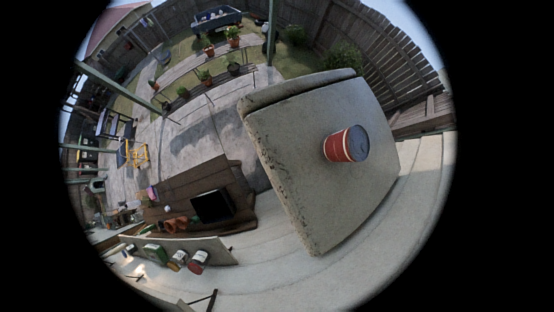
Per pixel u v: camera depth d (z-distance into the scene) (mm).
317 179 243
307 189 239
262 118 277
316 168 249
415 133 296
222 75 1467
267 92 296
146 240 274
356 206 214
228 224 713
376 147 251
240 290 139
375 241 117
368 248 115
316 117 275
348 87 300
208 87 1429
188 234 624
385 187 214
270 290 125
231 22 1895
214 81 1448
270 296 103
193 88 1441
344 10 730
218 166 818
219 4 2442
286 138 266
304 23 1734
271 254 319
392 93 845
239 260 316
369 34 693
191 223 673
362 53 1028
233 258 296
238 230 609
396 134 455
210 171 810
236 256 349
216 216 696
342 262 130
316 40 1857
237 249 407
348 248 168
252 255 341
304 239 209
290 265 218
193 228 689
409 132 326
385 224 136
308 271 163
